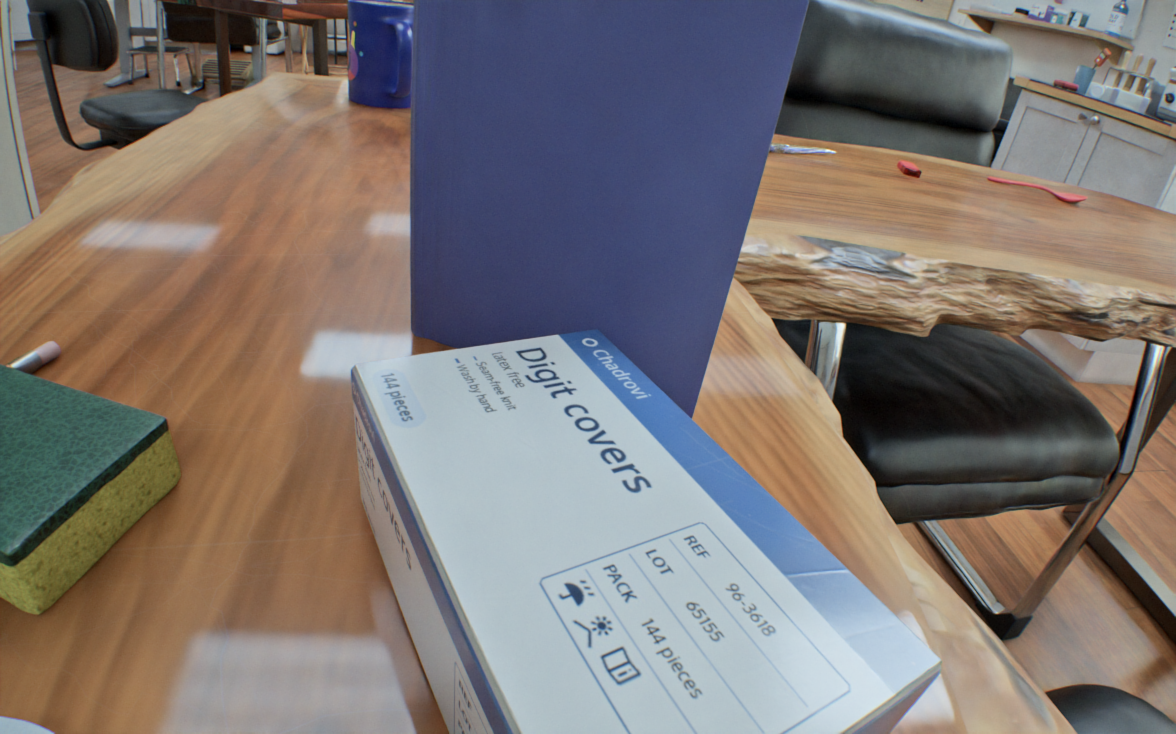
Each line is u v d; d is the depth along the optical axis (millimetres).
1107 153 1943
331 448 205
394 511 139
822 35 950
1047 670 1067
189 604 149
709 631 108
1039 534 1395
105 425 163
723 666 103
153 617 144
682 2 174
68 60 1452
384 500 148
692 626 109
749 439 245
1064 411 866
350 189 416
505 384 163
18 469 144
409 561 134
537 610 107
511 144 216
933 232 553
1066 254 582
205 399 215
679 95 186
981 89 1037
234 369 232
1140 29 2268
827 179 662
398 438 139
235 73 4063
